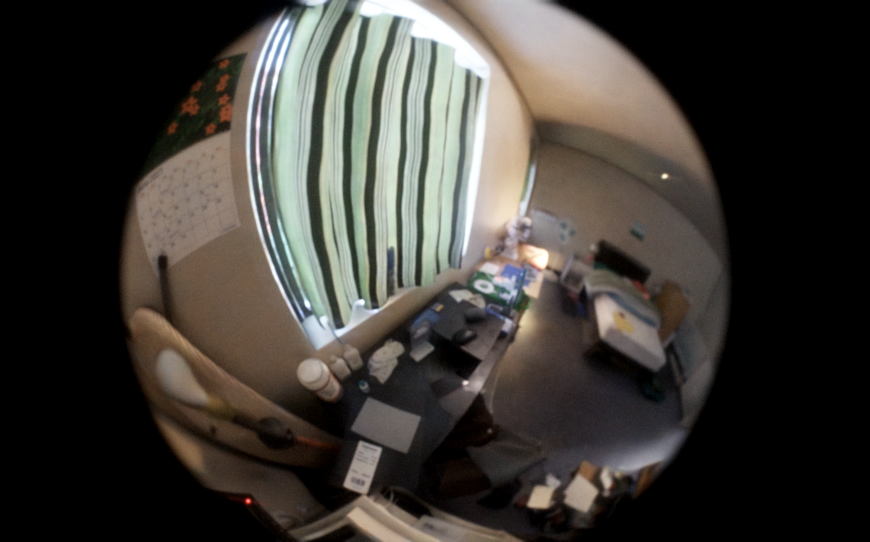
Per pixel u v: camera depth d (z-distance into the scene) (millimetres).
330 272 491
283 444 152
